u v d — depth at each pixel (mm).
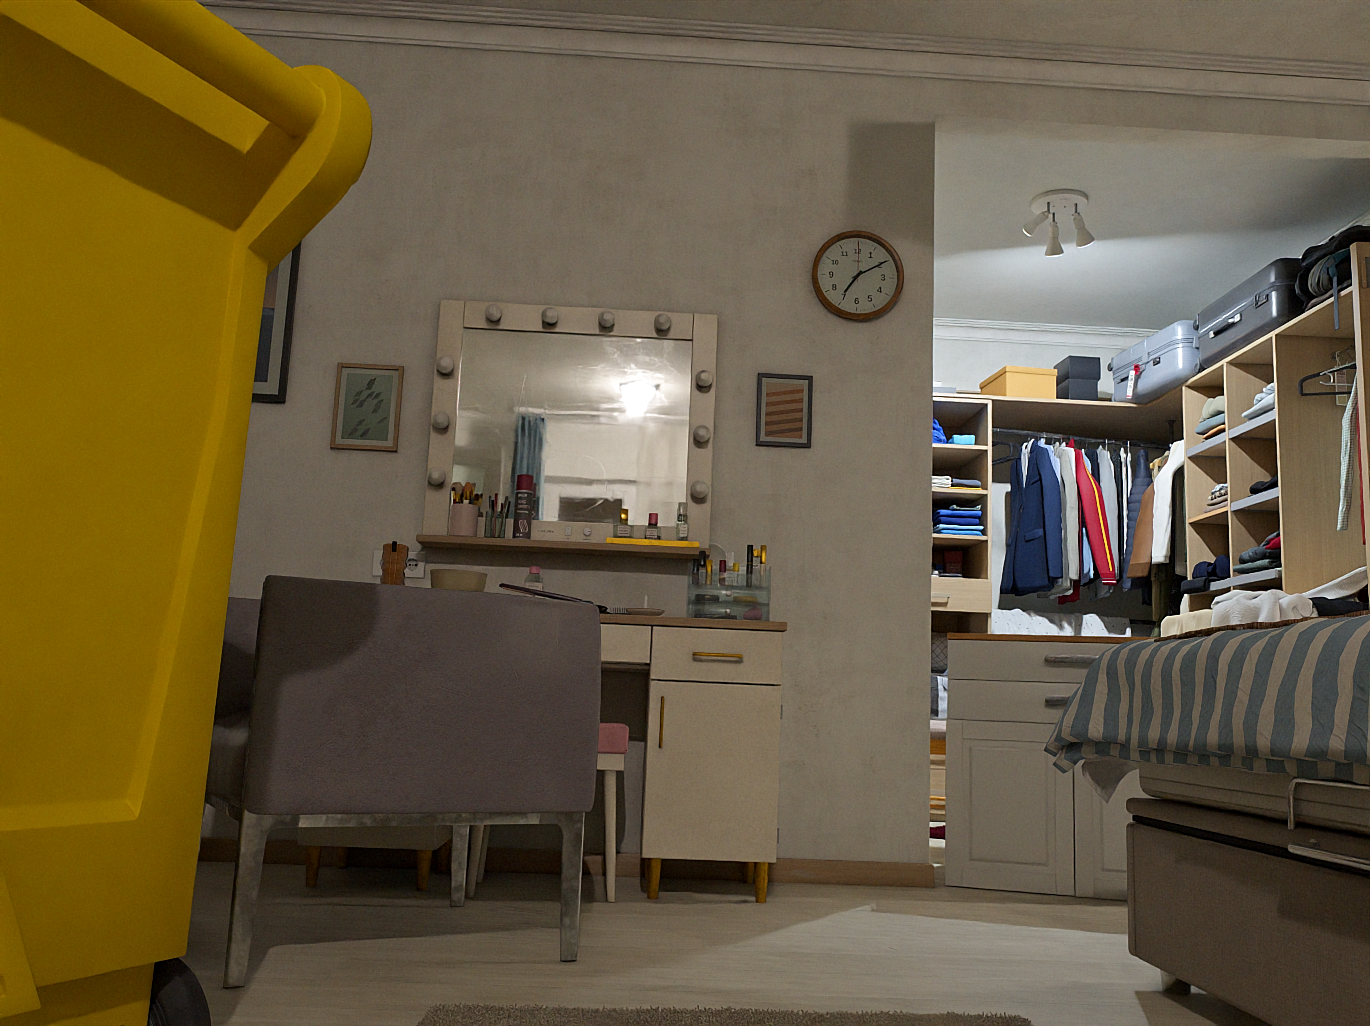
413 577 3679
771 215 3931
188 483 1410
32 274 1231
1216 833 2085
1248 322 5155
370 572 3680
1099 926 3037
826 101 4006
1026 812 3605
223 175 1465
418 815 2242
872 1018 1960
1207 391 5811
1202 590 5442
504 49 3970
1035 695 3656
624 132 3954
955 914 3128
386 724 2214
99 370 1302
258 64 1355
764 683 3230
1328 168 4747
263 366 3757
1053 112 4039
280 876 3287
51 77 1253
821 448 3812
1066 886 3538
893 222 3948
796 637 3711
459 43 3963
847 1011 2004
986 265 5916
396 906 2900
